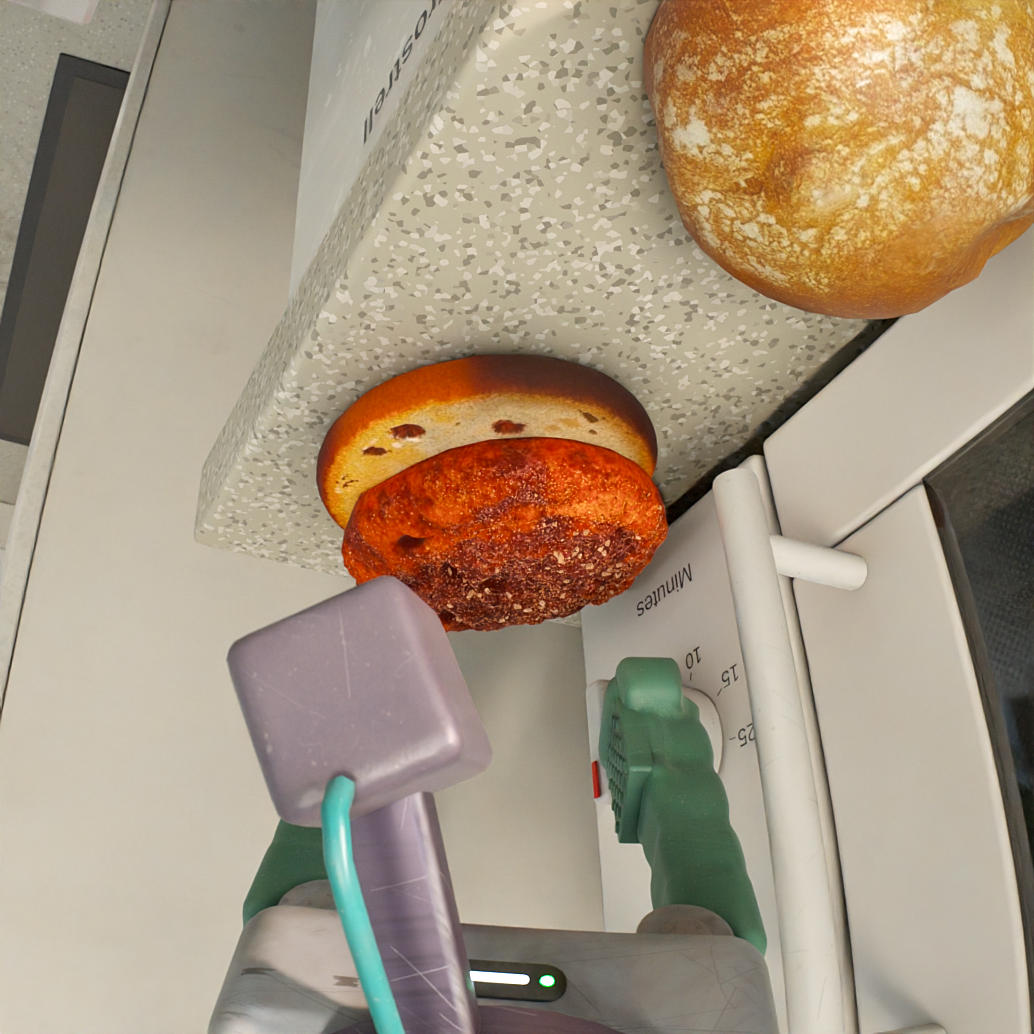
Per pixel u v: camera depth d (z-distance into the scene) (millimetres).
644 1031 145
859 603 277
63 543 563
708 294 308
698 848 206
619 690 261
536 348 328
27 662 518
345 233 317
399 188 282
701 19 208
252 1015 150
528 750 598
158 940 464
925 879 226
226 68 847
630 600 382
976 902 209
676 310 313
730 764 307
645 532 342
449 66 264
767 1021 146
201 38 858
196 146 780
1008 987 190
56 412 603
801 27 193
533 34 244
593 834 582
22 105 1358
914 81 188
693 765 235
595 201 283
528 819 573
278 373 352
